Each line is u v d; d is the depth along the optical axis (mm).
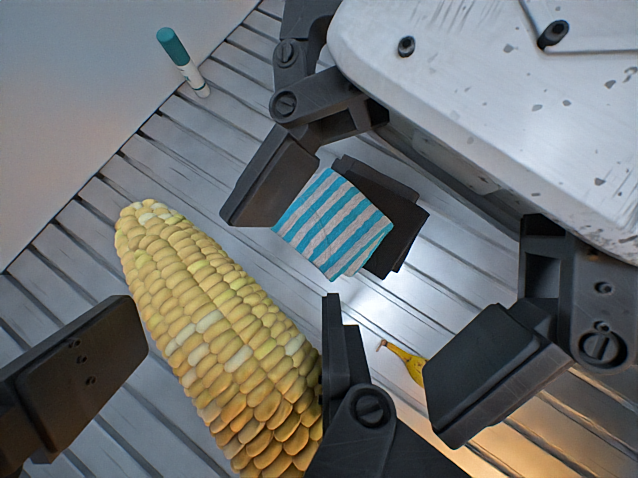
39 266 334
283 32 87
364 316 303
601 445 260
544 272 75
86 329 75
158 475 274
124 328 89
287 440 73
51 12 249
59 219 351
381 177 337
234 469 77
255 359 81
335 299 89
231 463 79
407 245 302
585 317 55
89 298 328
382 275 297
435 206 336
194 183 358
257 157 79
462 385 66
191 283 87
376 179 338
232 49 423
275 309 100
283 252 327
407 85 53
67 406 69
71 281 337
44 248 340
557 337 60
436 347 291
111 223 359
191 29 374
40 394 62
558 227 75
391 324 299
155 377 293
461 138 51
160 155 373
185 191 355
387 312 303
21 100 264
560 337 59
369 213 303
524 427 277
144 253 94
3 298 324
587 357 56
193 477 266
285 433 72
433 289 308
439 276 312
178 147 375
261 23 436
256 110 400
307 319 304
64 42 268
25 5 233
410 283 311
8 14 228
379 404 56
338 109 76
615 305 53
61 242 342
